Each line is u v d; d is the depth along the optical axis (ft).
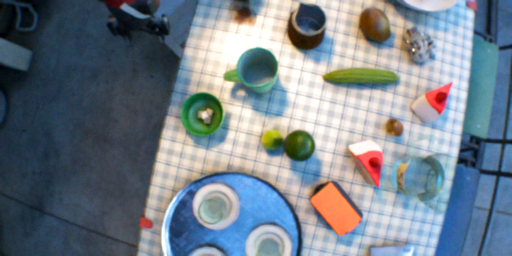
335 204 2.370
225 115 2.625
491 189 4.821
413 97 2.568
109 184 5.112
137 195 5.081
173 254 2.566
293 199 2.562
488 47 3.515
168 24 2.321
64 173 5.160
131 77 5.202
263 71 2.620
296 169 2.576
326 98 2.599
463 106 2.543
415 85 2.573
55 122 5.223
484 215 4.798
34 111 5.257
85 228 5.099
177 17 4.357
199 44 2.671
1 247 5.141
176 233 2.575
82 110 5.210
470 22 2.582
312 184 2.563
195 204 2.530
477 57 3.515
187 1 4.223
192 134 2.628
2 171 5.224
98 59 5.252
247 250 2.490
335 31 2.628
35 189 5.170
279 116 2.606
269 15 2.660
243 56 2.306
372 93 2.585
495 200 3.832
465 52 2.569
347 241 2.523
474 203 4.824
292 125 2.598
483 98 3.483
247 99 2.625
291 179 2.573
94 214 5.094
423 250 2.486
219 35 2.668
